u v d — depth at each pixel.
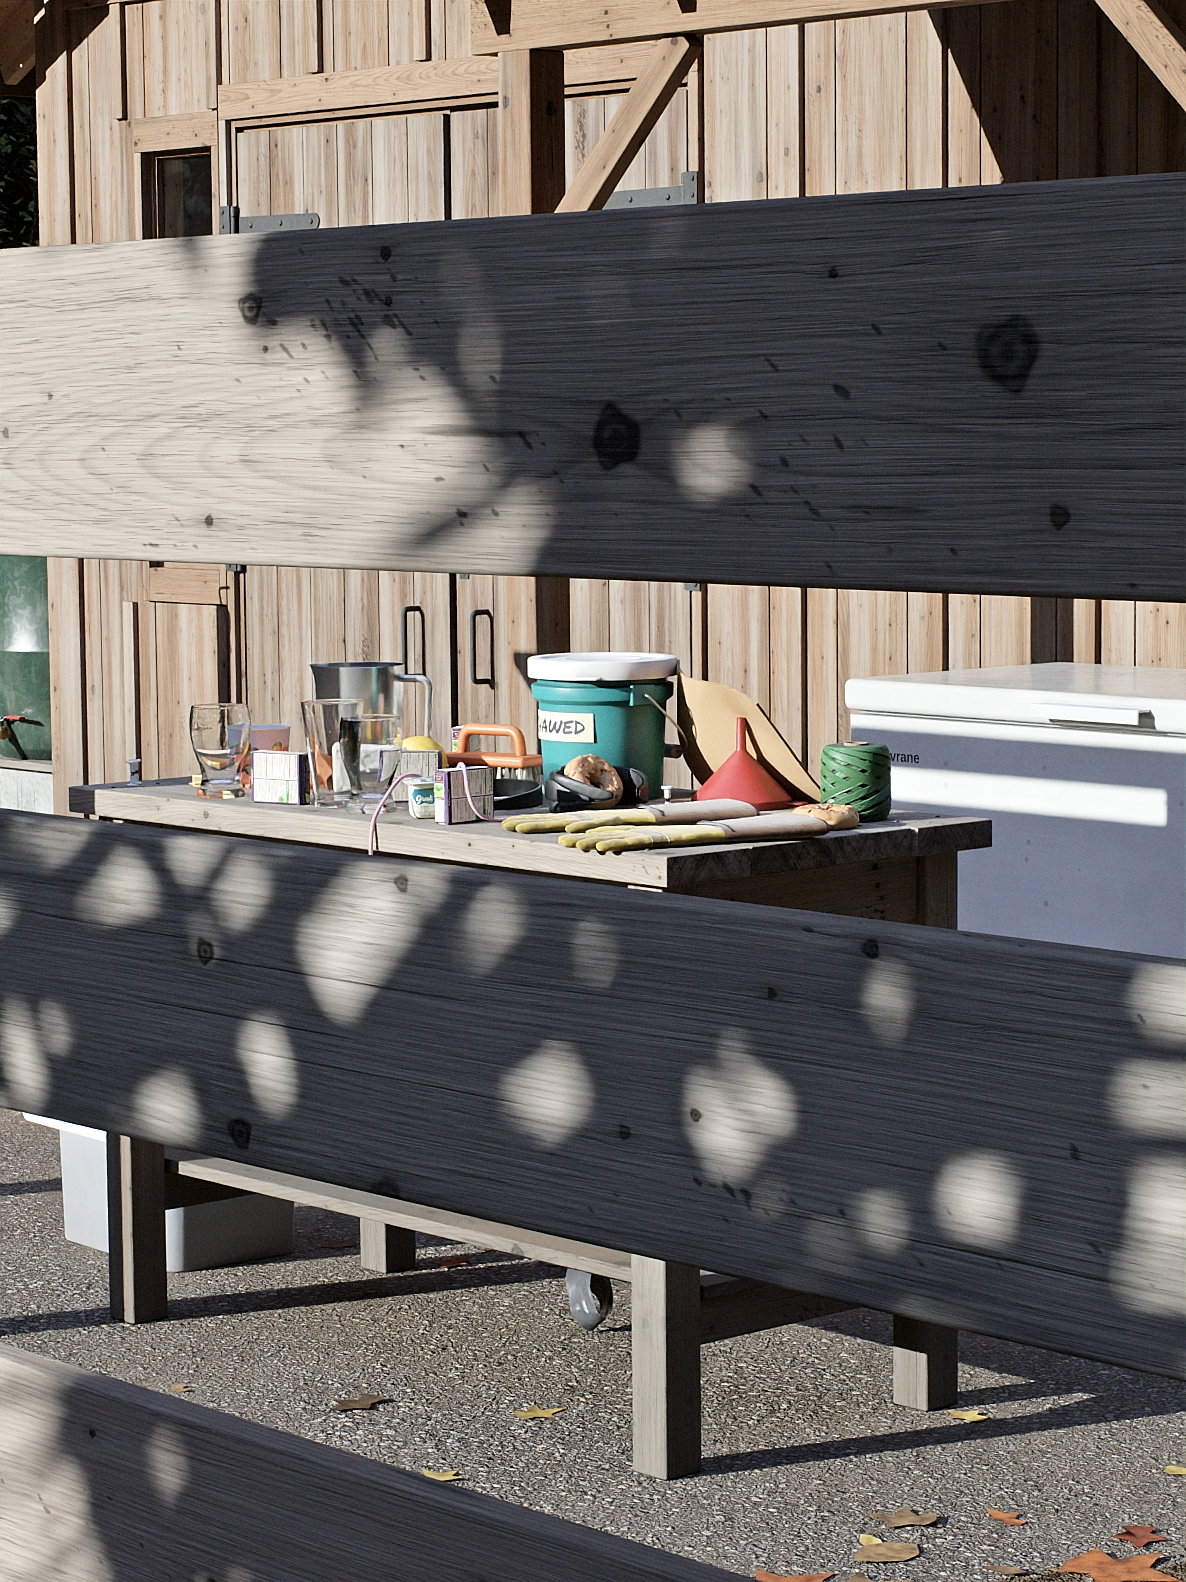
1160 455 1.263
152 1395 1.755
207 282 1.643
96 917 1.740
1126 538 1.276
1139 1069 1.289
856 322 1.361
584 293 1.466
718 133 8.223
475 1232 5.236
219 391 1.642
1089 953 1.307
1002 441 1.314
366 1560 1.626
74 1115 1.765
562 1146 1.512
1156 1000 1.281
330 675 5.810
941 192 1.327
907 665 7.930
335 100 9.157
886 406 1.353
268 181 9.400
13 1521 1.829
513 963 1.526
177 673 9.831
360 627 9.261
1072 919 6.711
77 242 10.019
